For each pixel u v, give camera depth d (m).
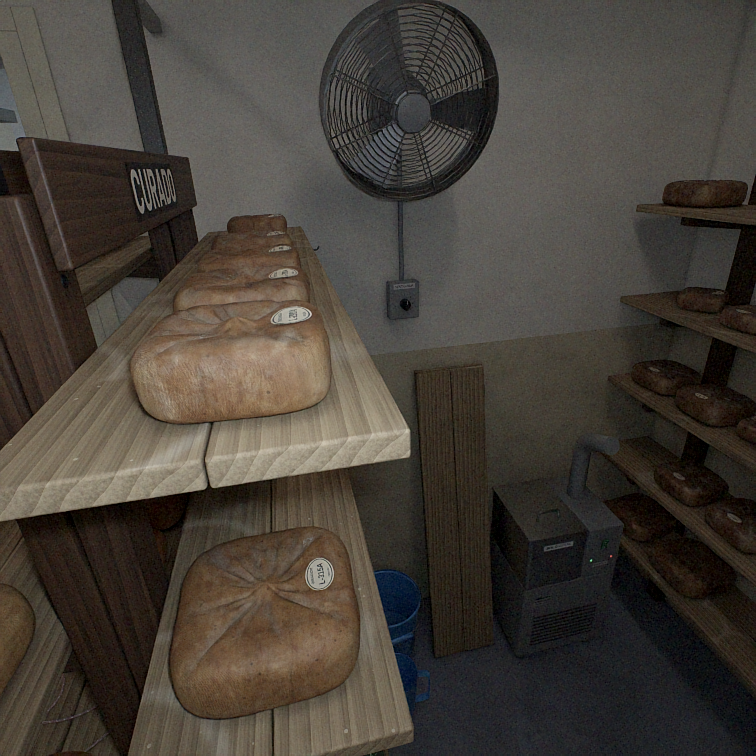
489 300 1.635
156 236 1.041
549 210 1.555
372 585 0.570
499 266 1.594
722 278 1.631
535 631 1.782
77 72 1.154
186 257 0.910
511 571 1.772
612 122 1.487
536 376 1.803
